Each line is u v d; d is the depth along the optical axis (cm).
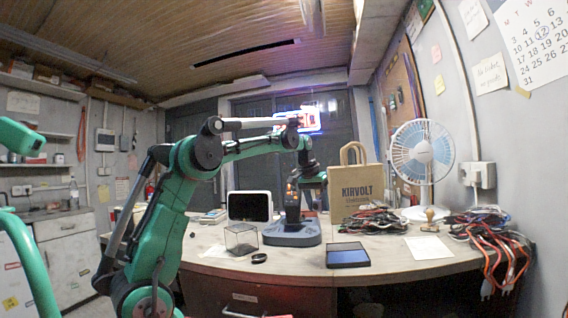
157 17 108.6
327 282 39.2
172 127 270.8
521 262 28.4
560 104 20.5
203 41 148.9
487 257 28.2
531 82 26.9
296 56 191.9
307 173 48.4
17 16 56.2
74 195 122.3
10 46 71.7
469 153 57.0
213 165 24.2
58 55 91.5
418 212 66.1
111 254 18.4
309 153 48.9
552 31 18.5
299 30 148.3
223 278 45.6
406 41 92.4
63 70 127.5
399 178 135.6
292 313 40.7
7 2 45.7
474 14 39.8
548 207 24.1
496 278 35.9
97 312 99.3
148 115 260.8
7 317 47.4
